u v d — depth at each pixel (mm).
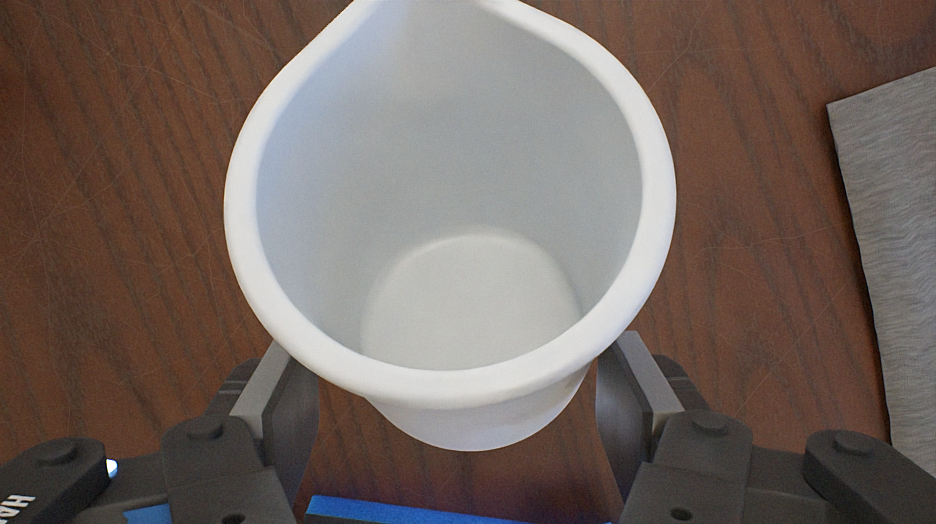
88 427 273
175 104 250
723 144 250
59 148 254
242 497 86
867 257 250
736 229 255
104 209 258
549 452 272
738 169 252
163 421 272
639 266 110
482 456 273
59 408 272
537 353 106
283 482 125
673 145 250
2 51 248
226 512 84
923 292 249
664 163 115
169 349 267
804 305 260
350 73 133
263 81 248
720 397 267
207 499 86
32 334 267
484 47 135
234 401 131
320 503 271
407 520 268
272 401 122
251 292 111
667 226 112
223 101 250
